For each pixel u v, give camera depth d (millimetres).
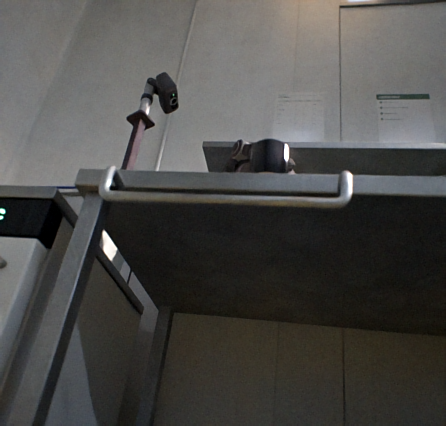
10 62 1881
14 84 1911
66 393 971
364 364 1307
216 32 2200
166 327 1324
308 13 2175
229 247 993
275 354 1357
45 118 2051
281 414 1270
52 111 2069
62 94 2121
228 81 2010
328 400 1271
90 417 1089
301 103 1873
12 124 1907
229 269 1088
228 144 1487
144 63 2156
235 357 1370
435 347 1304
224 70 2051
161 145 1836
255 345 1380
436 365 1279
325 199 694
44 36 2114
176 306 1356
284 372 1327
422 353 1301
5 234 862
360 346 1335
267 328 1402
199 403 1316
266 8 2242
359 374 1295
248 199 714
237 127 1859
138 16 2359
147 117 1179
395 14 2081
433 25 2006
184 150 1835
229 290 1197
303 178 797
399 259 932
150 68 2131
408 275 985
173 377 1365
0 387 761
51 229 888
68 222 951
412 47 1954
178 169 1788
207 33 2206
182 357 1393
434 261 919
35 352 720
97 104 2052
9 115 1886
